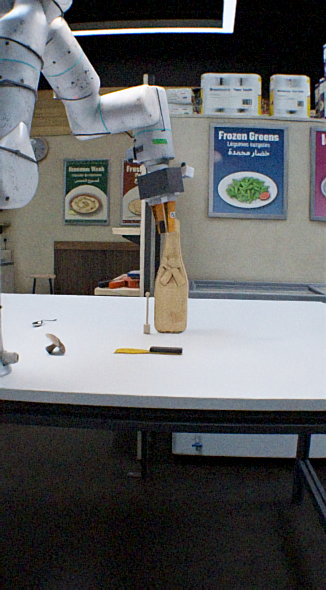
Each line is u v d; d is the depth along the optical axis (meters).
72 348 1.217
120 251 6.403
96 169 6.317
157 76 6.118
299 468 2.141
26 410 0.920
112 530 1.994
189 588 1.624
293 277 3.132
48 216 6.448
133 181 6.291
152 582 1.657
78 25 5.241
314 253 3.102
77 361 1.097
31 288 6.576
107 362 1.096
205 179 3.115
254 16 5.909
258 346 1.273
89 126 1.269
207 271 3.178
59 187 6.393
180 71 6.084
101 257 6.435
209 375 1.010
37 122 6.309
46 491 2.299
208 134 3.081
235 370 1.048
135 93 1.214
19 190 0.895
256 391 0.907
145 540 1.927
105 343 1.280
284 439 2.555
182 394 0.888
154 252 2.795
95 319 1.618
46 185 6.405
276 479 2.455
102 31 5.264
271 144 3.045
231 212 3.117
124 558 1.800
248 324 1.578
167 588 1.624
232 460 2.687
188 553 1.839
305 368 1.064
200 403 0.878
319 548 1.840
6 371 0.974
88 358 1.126
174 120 3.091
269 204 3.089
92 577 1.675
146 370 1.039
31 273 6.553
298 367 1.072
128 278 2.523
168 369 1.050
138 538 1.940
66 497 2.253
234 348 1.249
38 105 6.281
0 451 2.712
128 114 1.228
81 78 1.149
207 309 1.870
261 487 2.375
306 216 3.082
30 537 1.907
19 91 0.888
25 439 2.899
